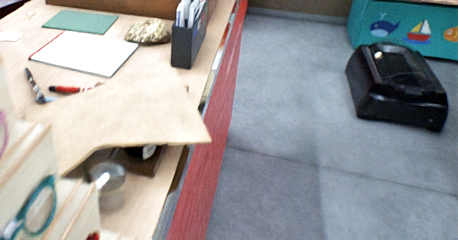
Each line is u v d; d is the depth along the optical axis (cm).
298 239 149.4
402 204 163.4
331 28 315.2
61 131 63.1
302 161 185.5
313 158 187.2
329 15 319.8
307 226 154.4
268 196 167.4
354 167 181.9
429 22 258.3
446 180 174.7
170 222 53.5
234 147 194.2
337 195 167.7
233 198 166.6
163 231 49.6
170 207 52.8
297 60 270.0
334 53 278.5
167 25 104.9
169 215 51.8
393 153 189.8
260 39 298.7
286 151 191.5
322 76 251.7
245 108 222.3
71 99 70.9
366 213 159.5
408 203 163.8
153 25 95.6
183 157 61.1
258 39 298.7
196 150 75.6
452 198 165.9
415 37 265.3
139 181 57.0
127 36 95.6
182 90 66.8
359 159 186.4
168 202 53.6
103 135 57.9
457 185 172.1
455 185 172.1
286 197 166.9
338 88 239.5
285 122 211.1
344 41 294.9
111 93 69.5
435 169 180.5
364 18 270.4
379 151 191.1
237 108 222.3
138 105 62.7
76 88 75.3
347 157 187.6
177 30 81.1
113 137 55.4
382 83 203.9
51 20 107.3
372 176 177.0
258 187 171.8
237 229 153.4
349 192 169.1
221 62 99.9
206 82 80.4
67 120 65.1
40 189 38.4
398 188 170.8
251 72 256.5
